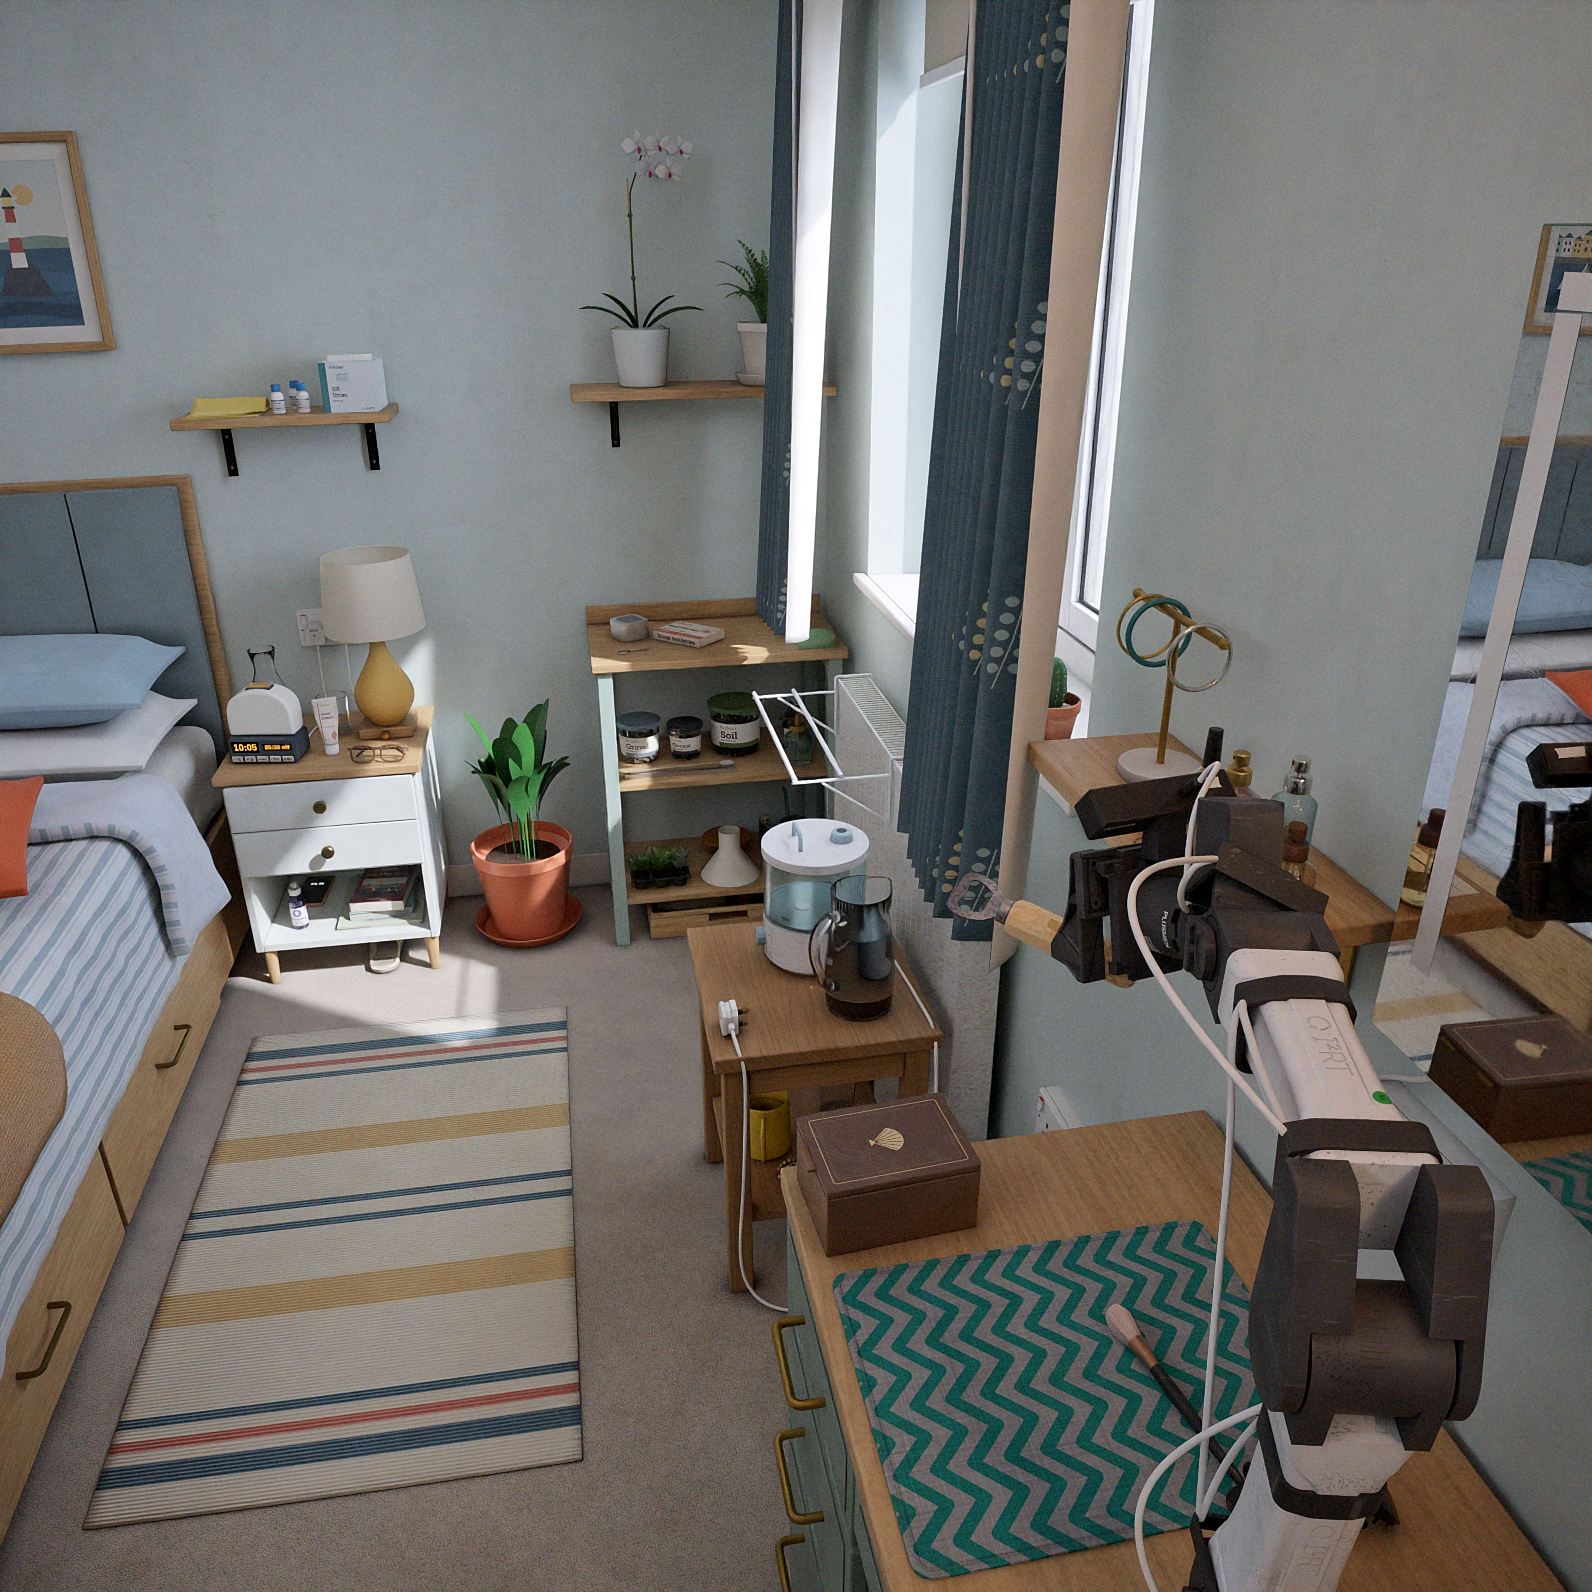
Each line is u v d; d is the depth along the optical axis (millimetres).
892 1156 1137
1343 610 1035
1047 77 1132
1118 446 1434
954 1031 1941
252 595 2900
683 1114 2480
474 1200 2245
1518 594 789
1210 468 1232
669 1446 1780
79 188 2472
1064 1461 926
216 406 2643
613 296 2670
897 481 2631
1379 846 1012
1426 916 906
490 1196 2255
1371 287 959
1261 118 1085
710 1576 1597
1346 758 1048
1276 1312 564
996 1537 869
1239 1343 1027
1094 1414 964
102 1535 1632
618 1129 2437
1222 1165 1236
